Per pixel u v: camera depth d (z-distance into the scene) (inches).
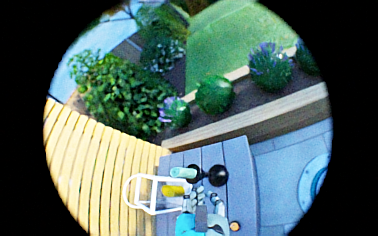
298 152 21.94
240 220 10.79
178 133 37.90
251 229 9.24
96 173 16.60
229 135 26.22
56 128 11.74
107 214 14.70
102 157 18.85
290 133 25.45
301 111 15.96
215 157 17.62
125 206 18.65
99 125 20.16
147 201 15.39
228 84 24.23
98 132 19.60
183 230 4.07
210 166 17.53
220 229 3.87
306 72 15.26
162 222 18.22
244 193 12.35
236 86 29.50
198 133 29.92
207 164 18.04
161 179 13.59
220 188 14.87
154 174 28.52
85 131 17.06
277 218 18.29
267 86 18.79
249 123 21.65
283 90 19.56
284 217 17.12
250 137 27.74
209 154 18.58
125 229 15.81
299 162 20.78
